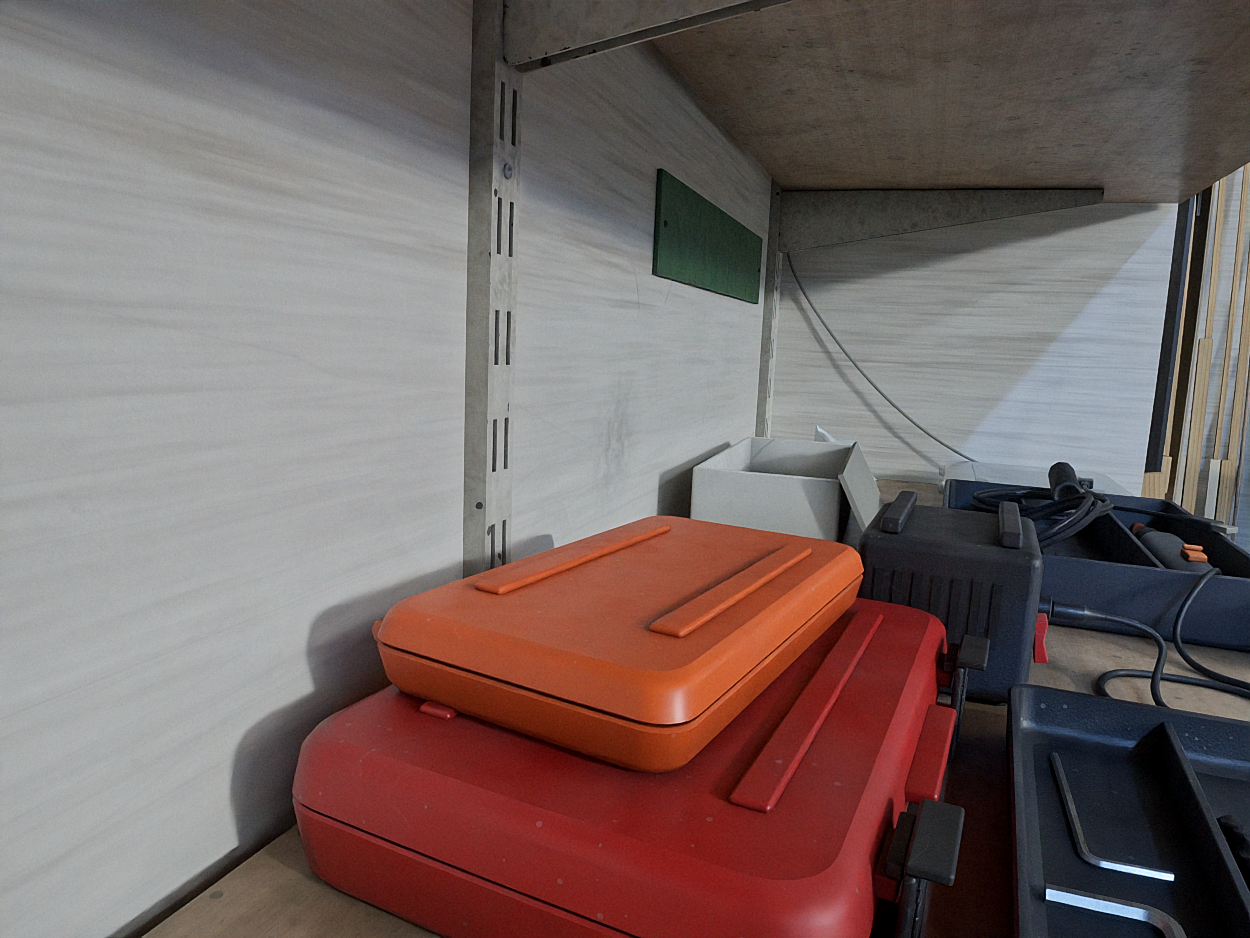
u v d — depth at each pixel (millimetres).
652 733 215
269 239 258
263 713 275
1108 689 417
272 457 269
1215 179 805
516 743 240
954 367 1062
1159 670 405
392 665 262
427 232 339
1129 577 491
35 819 201
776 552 347
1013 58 517
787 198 1005
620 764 226
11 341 186
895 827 214
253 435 260
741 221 870
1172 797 300
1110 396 1003
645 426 632
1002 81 562
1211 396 1416
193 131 227
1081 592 503
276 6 250
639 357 603
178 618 239
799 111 665
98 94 199
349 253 295
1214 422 1420
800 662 312
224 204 240
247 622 265
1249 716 388
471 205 365
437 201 343
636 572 317
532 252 429
